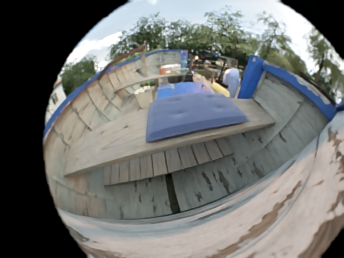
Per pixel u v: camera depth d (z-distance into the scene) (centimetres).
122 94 107.0
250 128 39.6
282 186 11.9
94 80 33.6
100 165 20.3
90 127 41.8
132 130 30.0
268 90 44.6
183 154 69.2
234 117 32.6
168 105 31.8
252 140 64.6
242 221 8.5
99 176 42.0
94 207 22.3
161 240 7.8
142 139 28.2
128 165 56.7
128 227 14.7
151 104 34.7
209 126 30.2
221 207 24.9
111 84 74.6
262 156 56.8
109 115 74.9
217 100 37.2
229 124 34.4
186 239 7.8
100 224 8.9
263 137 56.3
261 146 55.7
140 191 64.7
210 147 75.6
